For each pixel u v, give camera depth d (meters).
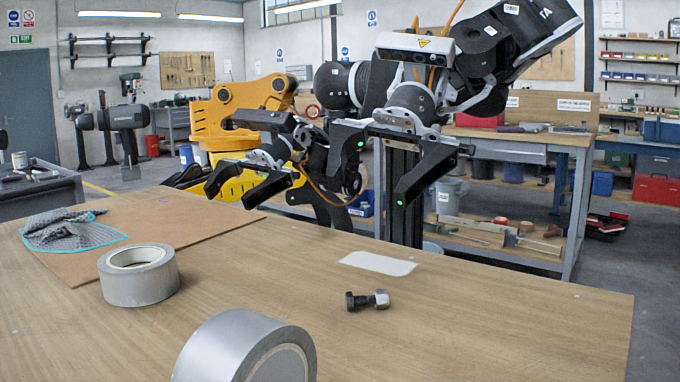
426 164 0.415
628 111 4.280
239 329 0.277
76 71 6.388
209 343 0.268
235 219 0.868
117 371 0.384
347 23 7.330
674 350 1.544
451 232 2.669
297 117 0.797
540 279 0.562
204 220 0.865
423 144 0.435
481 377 0.373
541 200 4.074
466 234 2.693
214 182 0.707
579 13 4.919
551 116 2.573
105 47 6.727
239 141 2.400
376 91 0.799
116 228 0.819
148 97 7.561
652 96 4.541
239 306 0.526
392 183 0.860
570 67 5.159
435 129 0.433
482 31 0.495
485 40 0.488
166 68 7.745
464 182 4.928
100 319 0.482
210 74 8.565
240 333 0.273
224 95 2.365
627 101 4.466
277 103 2.357
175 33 7.786
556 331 0.433
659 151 2.954
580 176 2.034
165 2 7.489
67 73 6.267
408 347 0.431
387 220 0.875
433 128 0.434
